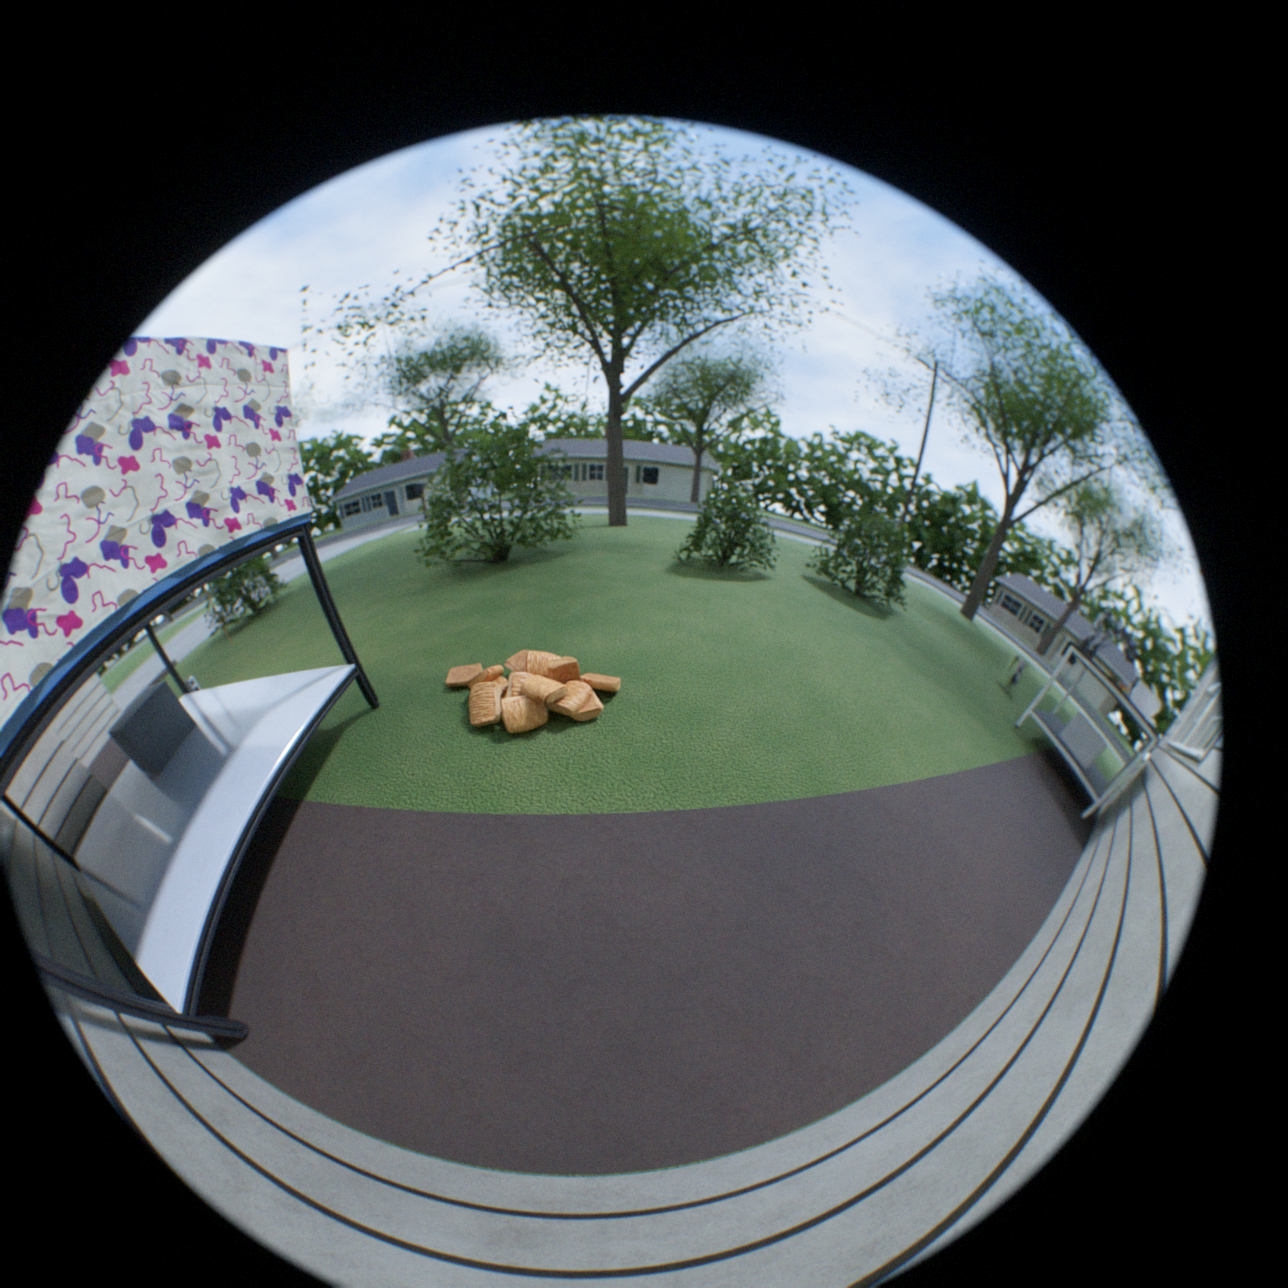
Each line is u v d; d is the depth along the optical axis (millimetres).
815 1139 186
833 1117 228
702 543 2724
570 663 1078
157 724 450
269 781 547
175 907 228
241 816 449
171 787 436
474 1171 182
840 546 2602
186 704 763
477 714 1000
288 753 626
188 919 231
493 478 1877
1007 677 1670
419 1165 156
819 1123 229
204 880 309
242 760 570
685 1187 158
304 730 694
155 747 438
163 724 481
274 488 392
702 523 2436
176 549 188
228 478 243
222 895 330
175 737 544
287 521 488
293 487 457
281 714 722
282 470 392
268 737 645
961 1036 221
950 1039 242
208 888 302
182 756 535
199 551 249
